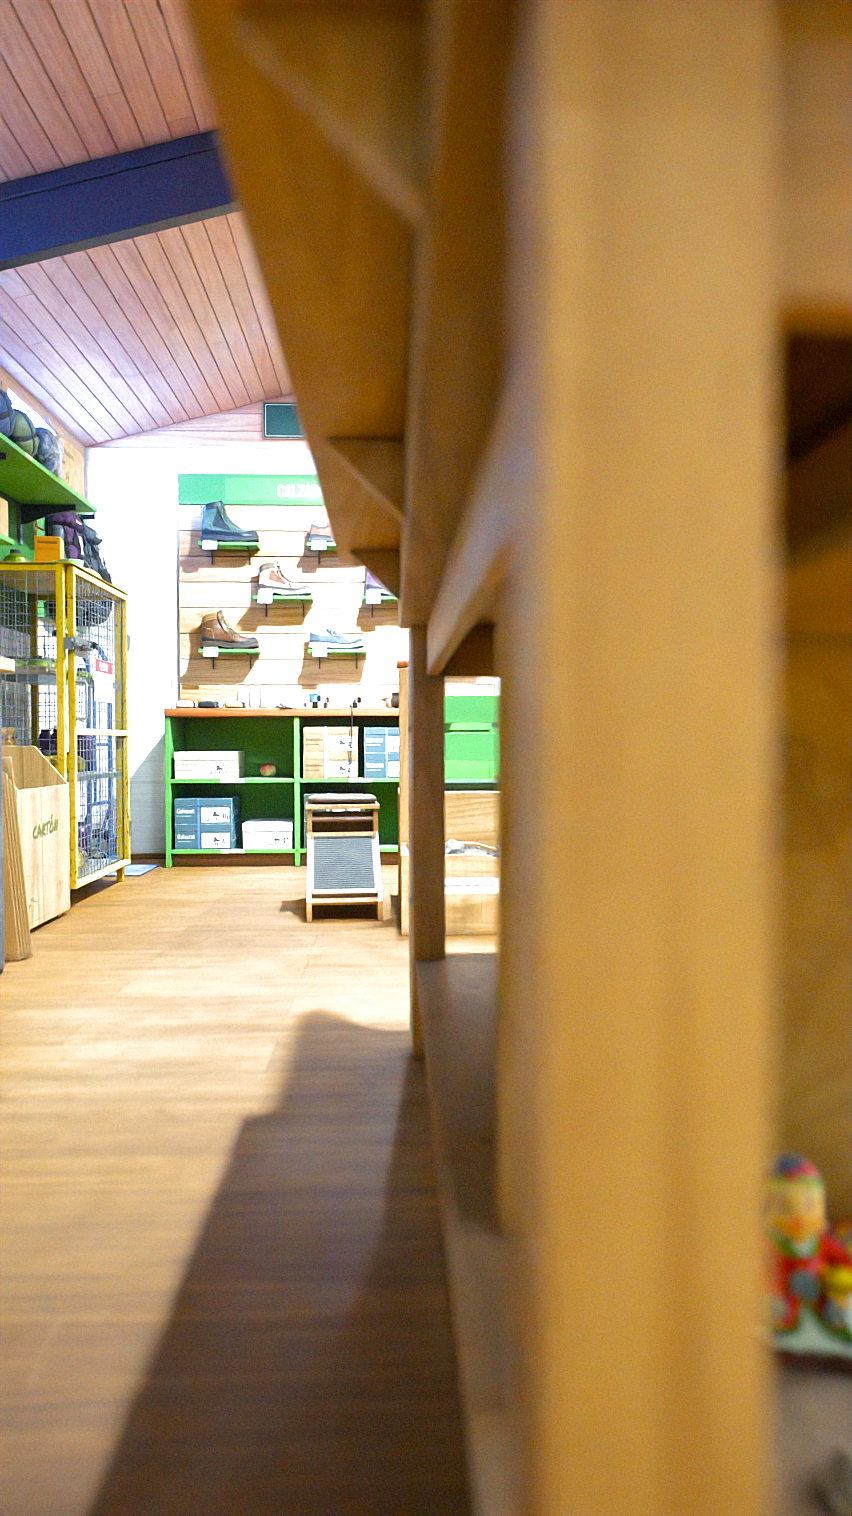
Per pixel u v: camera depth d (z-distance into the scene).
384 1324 1.068
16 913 2.823
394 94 0.425
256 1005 2.364
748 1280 0.277
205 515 5.194
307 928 3.337
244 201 0.572
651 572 0.272
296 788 4.978
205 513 5.194
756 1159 0.277
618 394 0.270
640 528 0.271
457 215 0.432
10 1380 0.976
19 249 3.005
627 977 0.274
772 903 0.862
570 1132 0.274
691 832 0.274
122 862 4.350
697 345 0.271
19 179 2.995
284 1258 1.206
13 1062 1.948
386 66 0.424
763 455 0.273
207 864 5.006
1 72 2.569
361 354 0.798
